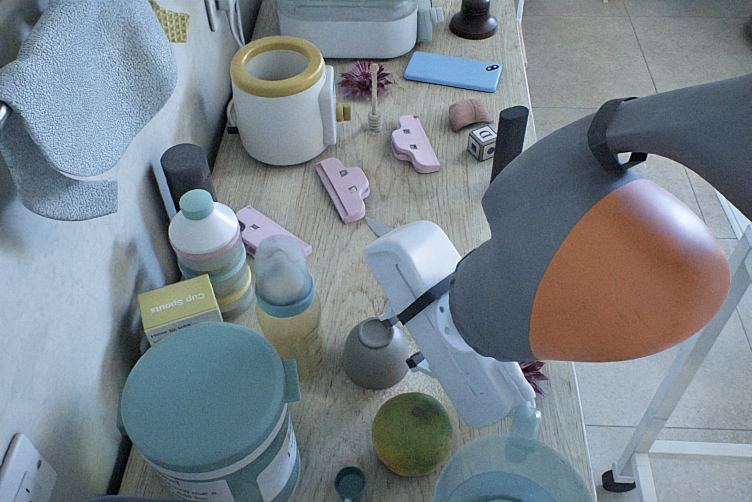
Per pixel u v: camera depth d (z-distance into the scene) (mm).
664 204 454
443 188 954
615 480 1471
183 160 770
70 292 602
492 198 490
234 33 1050
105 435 678
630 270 425
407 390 747
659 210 447
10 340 512
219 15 1024
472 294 537
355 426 721
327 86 930
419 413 659
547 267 452
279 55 968
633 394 1691
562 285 446
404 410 662
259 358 585
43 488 547
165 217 835
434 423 656
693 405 1670
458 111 1021
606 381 1716
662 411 1254
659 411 1254
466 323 550
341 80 1108
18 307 521
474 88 1096
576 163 457
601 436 1620
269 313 673
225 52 1092
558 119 2395
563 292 447
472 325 544
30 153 456
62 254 586
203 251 719
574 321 451
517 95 1090
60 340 586
